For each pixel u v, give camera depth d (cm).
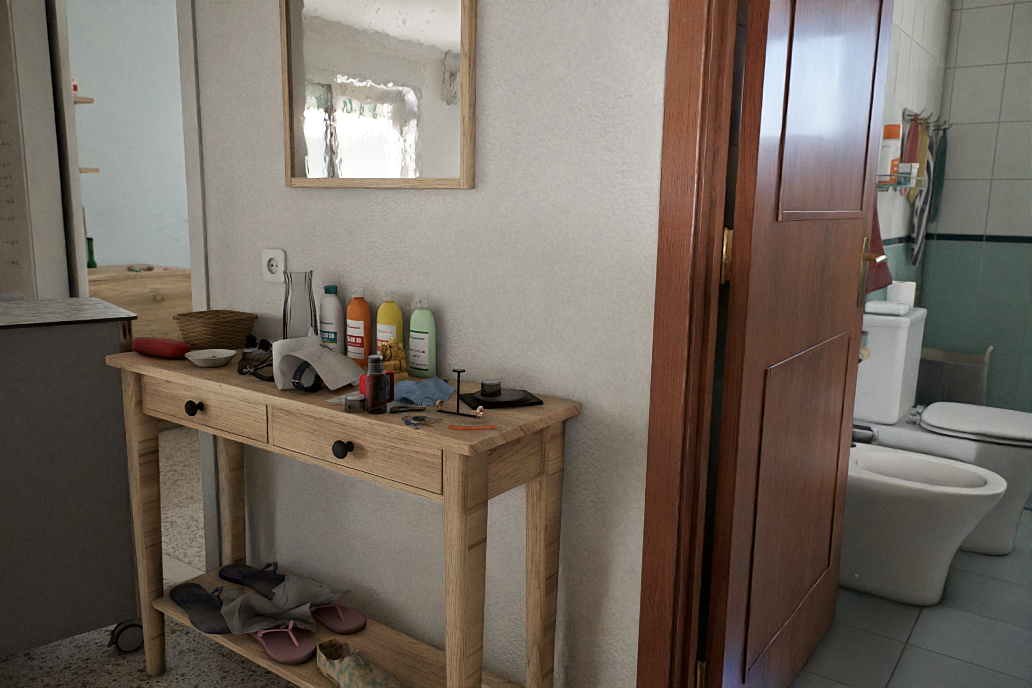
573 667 161.3
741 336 144.2
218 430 170.5
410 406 143.7
